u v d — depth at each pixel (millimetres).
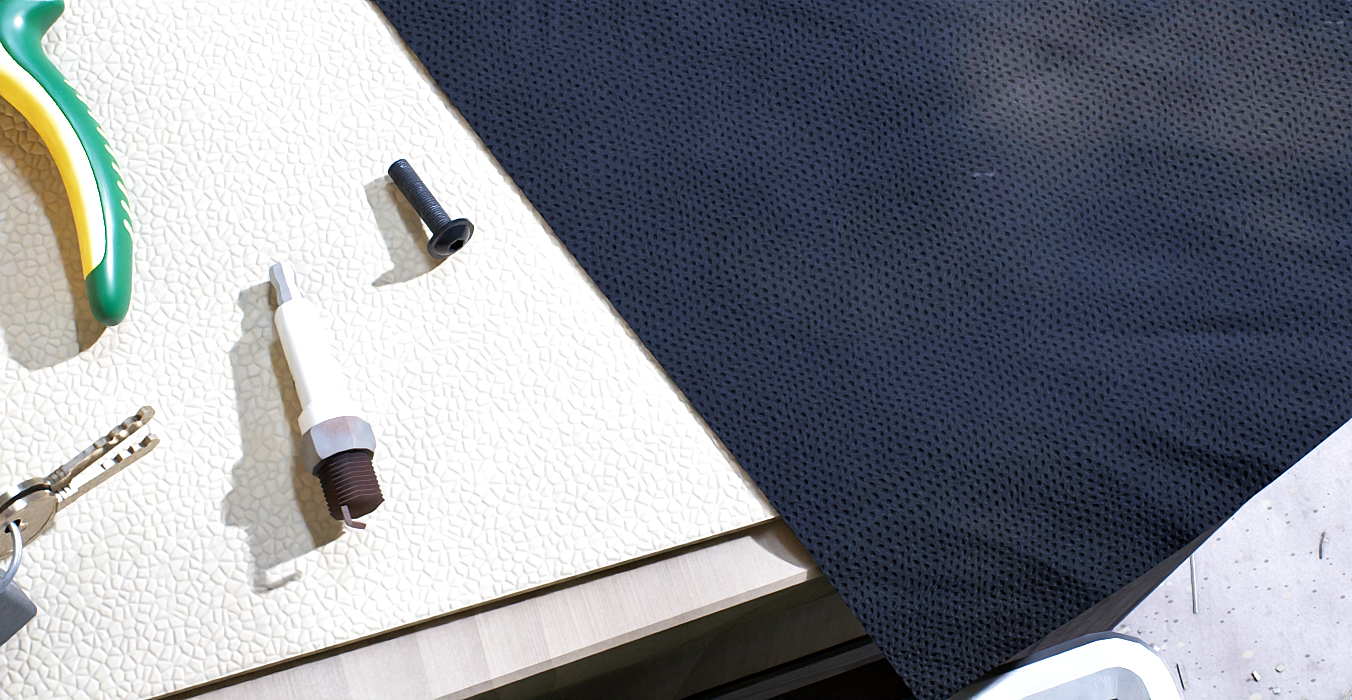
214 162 564
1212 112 569
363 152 564
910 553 538
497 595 530
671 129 564
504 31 573
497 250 556
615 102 566
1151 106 570
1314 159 565
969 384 542
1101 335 548
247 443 542
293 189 561
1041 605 548
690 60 570
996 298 549
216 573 532
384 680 529
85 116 551
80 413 544
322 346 538
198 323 551
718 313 549
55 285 554
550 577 531
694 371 545
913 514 536
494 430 542
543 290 553
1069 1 578
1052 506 541
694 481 538
